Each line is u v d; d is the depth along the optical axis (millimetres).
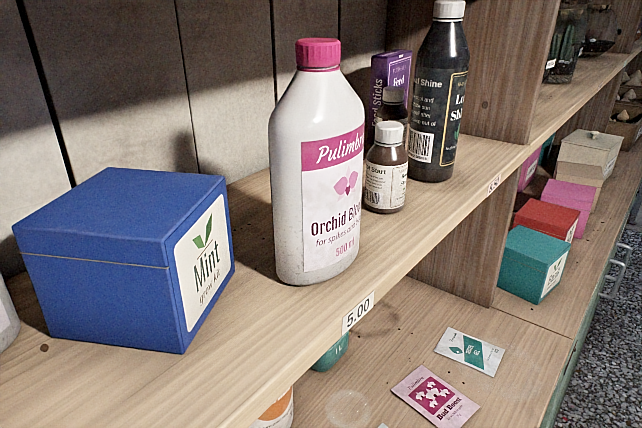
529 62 702
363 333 848
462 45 546
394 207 535
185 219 324
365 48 795
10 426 292
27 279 429
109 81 457
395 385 743
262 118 647
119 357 342
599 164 1385
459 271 918
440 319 882
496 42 720
